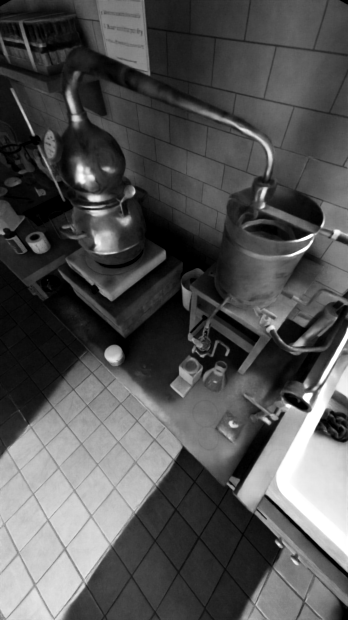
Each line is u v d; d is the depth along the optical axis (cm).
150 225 113.4
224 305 57.4
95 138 49.2
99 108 82.5
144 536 111.6
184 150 72.9
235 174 66.6
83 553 109.2
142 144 83.0
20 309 186.2
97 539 111.6
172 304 95.2
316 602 99.9
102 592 102.6
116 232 62.2
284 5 40.9
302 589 102.1
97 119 90.5
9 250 94.4
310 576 104.1
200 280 62.0
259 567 105.6
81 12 67.1
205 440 68.1
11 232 86.3
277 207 50.1
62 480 124.2
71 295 98.9
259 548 108.8
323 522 48.4
